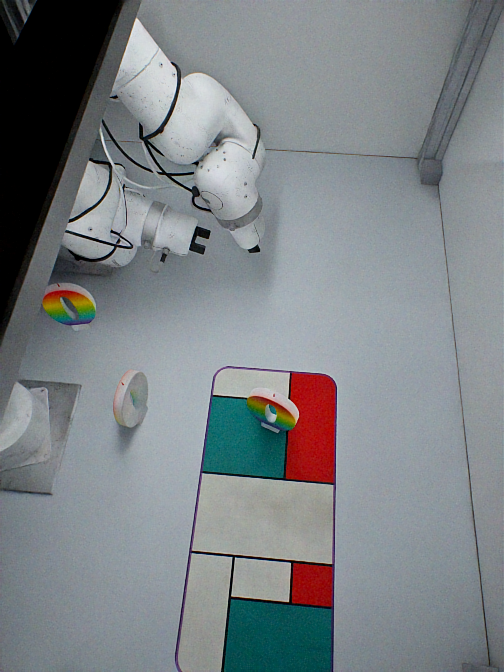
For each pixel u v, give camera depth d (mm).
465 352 890
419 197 1111
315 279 1013
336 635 727
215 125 708
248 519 799
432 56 959
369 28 925
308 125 1116
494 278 792
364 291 999
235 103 726
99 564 773
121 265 845
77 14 206
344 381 910
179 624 733
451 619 736
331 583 756
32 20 205
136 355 937
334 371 919
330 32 937
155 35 971
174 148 694
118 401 763
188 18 938
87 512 808
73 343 950
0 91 185
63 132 174
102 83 196
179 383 911
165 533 793
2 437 777
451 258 1002
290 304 986
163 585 759
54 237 165
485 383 796
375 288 1002
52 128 175
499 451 730
